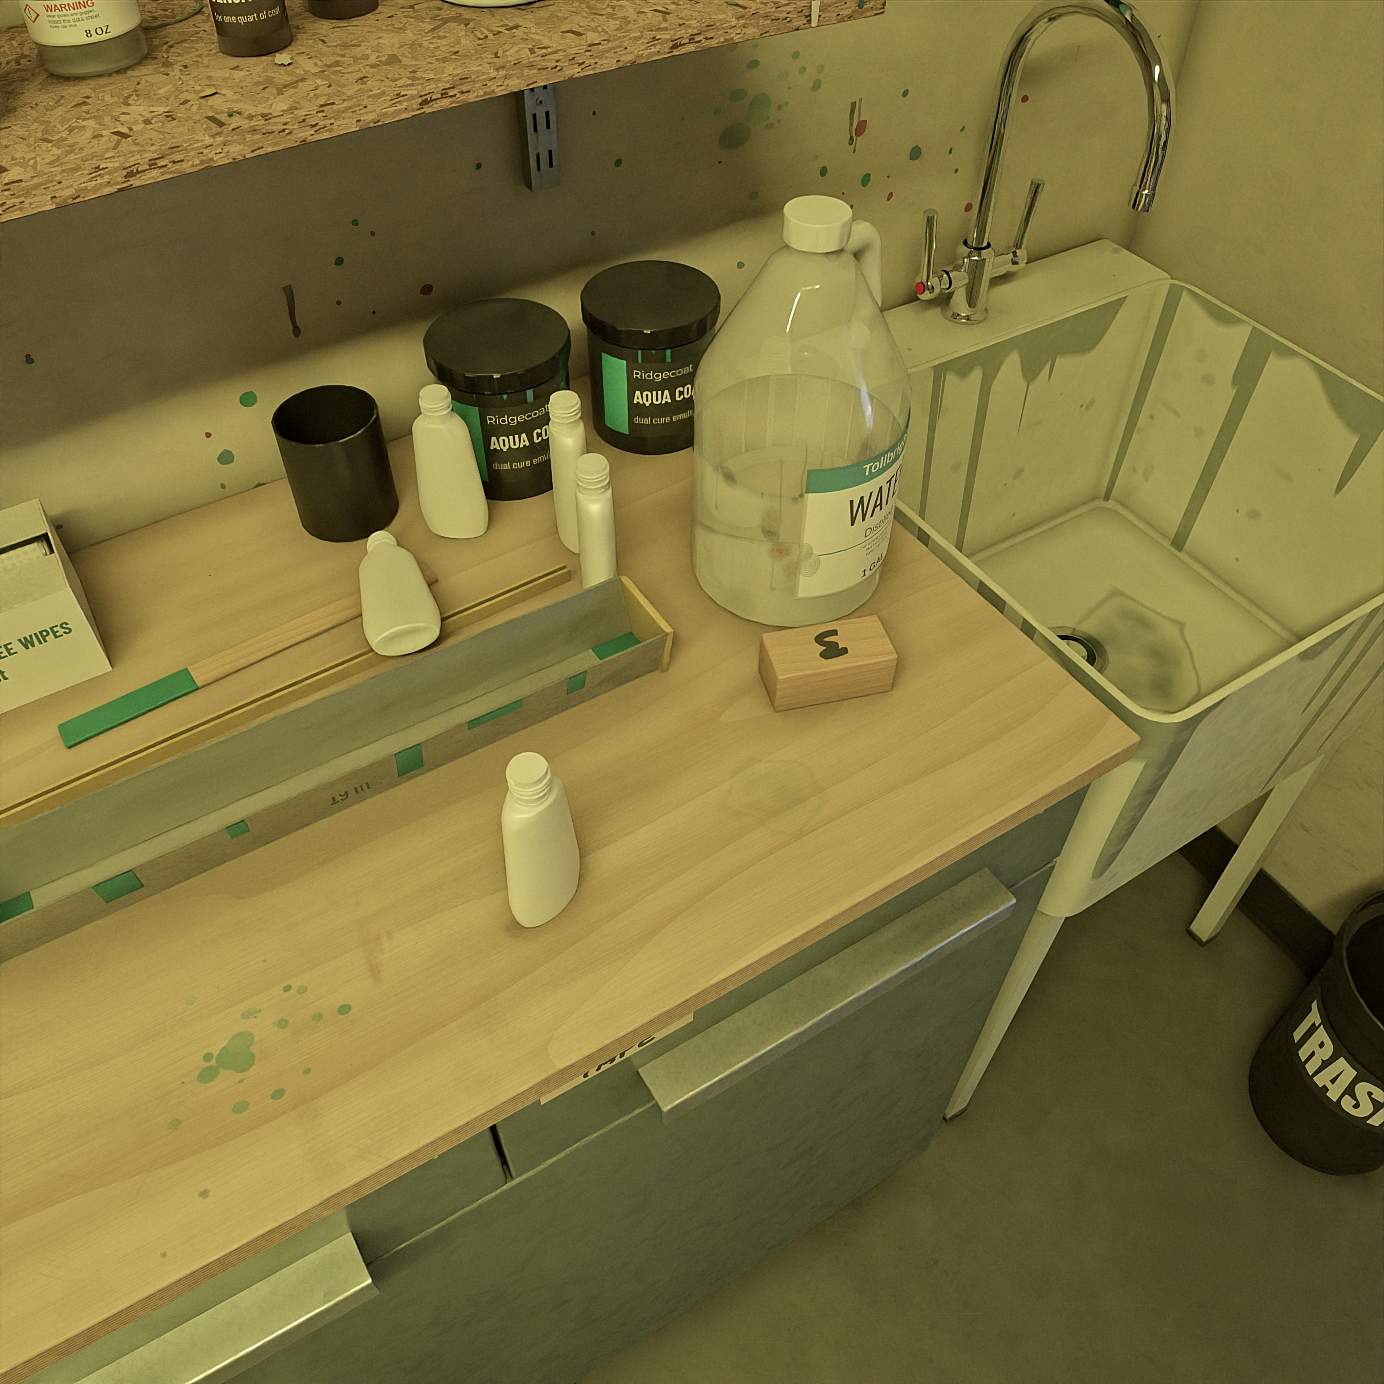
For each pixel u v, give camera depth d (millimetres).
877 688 843
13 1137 627
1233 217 1314
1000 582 1441
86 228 803
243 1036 669
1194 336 1346
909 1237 1438
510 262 1005
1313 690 1050
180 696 845
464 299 1005
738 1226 1171
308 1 681
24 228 781
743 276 1155
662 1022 691
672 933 716
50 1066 655
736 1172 1036
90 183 557
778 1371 1336
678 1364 1341
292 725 775
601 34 655
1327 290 1249
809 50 1023
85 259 816
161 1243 590
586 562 859
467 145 915
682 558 948
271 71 623
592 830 768
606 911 727
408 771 780
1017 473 1412
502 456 963
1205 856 1777
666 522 978
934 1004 1021
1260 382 1292
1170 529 1479
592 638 869
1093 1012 1643
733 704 842
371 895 734
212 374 925
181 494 980
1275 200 1259
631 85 956
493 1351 1007
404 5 693
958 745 816
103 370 875
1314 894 1615
